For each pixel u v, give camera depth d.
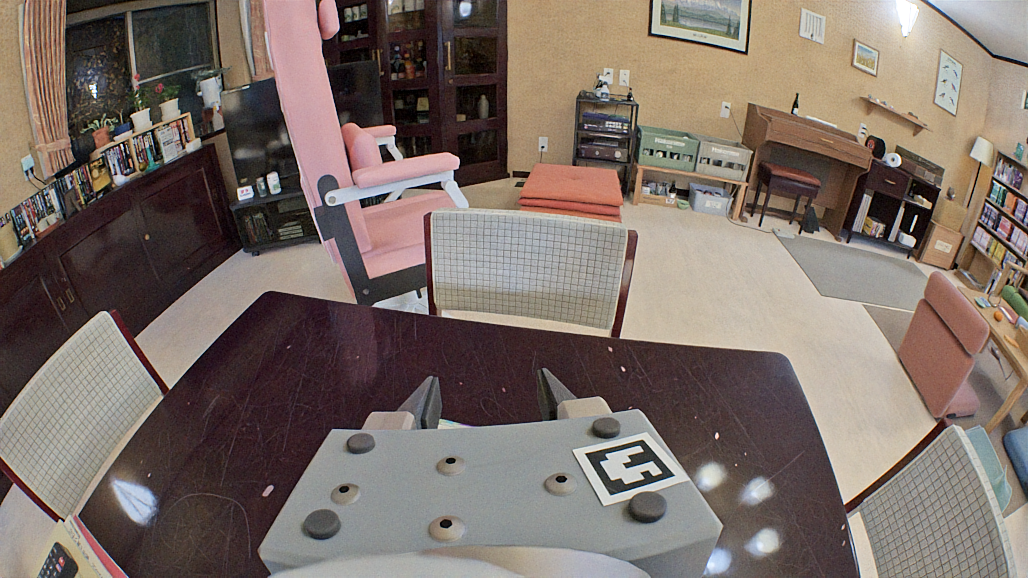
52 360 0.323
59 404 0.321
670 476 0.056
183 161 1.485
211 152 1.668
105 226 1.072
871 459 0.799
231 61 2.024
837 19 1.609
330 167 0.806
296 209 1.928
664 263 1.887
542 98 2.632
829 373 1.165
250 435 0.386
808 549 0.249
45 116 0.655
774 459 0.356
